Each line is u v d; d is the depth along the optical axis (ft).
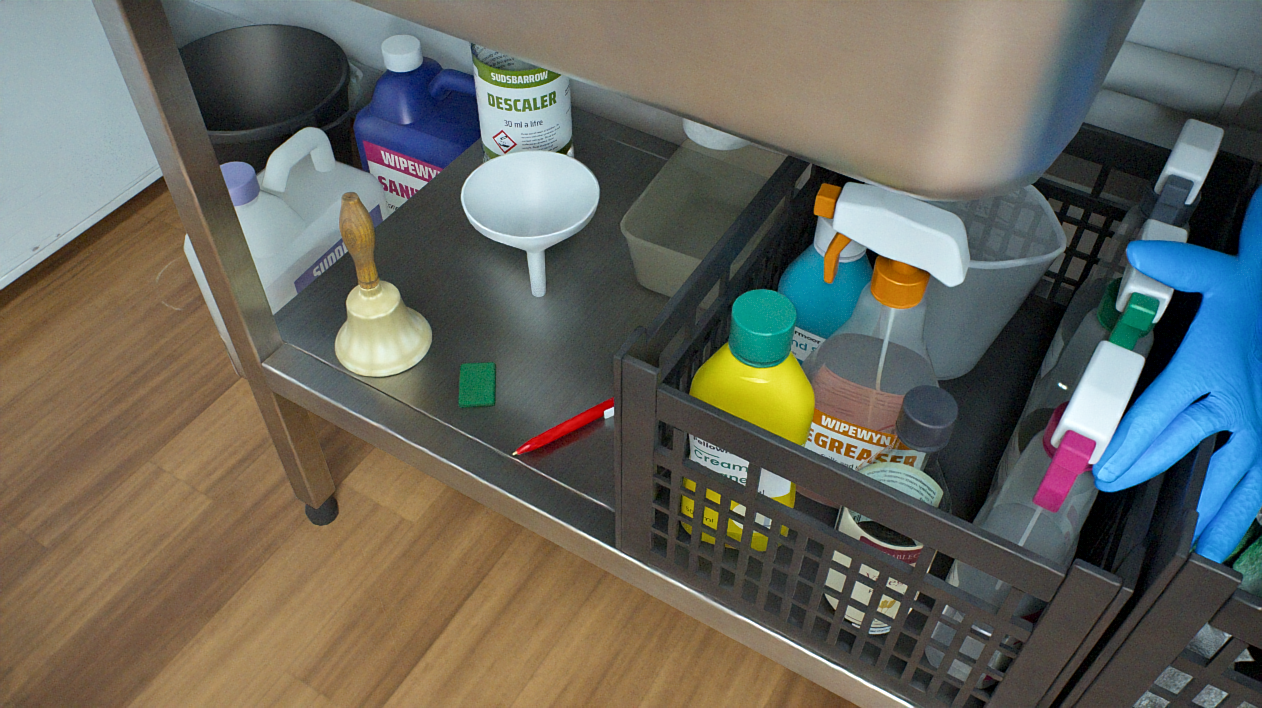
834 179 2.923
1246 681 1.663
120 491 3.605
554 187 2.938
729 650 3.236
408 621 3.289
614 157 3.521
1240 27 2.775
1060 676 1.900
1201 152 2.084
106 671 3.162
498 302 3.050
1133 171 2.573
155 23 2.162
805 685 3.162
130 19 2.106
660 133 4.134
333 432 3.791
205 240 2.555
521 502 2.585
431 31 4.443
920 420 1.840
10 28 3.668
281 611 3.306
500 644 3.240
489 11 1.803
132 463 3.686
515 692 3.136
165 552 3.444
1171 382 1.759
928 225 1.941
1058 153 1.570
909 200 1.978
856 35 1.456
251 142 3.912
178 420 3.819
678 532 2.506
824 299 2.476
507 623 3.289
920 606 1.991
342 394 2.808
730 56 1.596
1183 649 1.699
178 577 3.382
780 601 2.384
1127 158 2.559
